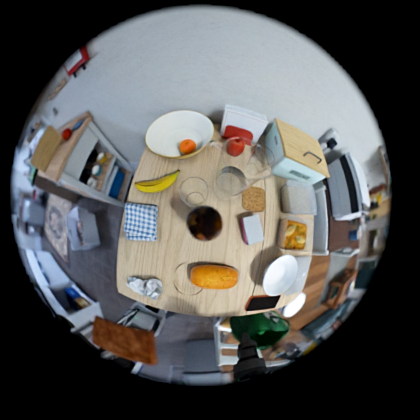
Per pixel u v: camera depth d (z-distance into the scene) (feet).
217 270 0.962
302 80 0.518
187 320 2.549
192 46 0.509
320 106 0.682
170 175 1.251
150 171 1.362
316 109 0.770
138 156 2.931
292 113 1.064
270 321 0.913
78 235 2.843
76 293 1.790
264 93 0.962
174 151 1.405
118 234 3.392
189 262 1.086
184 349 1.850
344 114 0.441
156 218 1.195
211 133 1.248
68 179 1.223
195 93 1.181
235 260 1.095
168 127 1.440
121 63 0.548
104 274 2.869
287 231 1.074
